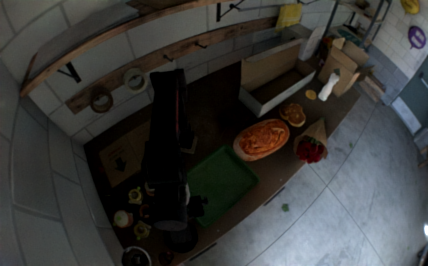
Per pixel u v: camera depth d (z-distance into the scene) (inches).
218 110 36.95
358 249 47.47
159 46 28.72
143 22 14.88
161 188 12.20
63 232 13.03
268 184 29.14
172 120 13.03
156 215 11.17
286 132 30.67
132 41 24.57
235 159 30.65
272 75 40.36
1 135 8.75
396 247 42.51
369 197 58.85
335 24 63.96
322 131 29.52
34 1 8.56
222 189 28.59
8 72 11.20
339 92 39.11
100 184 28.31
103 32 13.20
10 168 9.02
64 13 13.50
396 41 59.05
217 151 30.59
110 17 14.16
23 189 9.95
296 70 44.82
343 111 38.05
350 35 60.20
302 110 37.54
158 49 28.77
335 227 54.08
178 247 22.64
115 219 22.61
